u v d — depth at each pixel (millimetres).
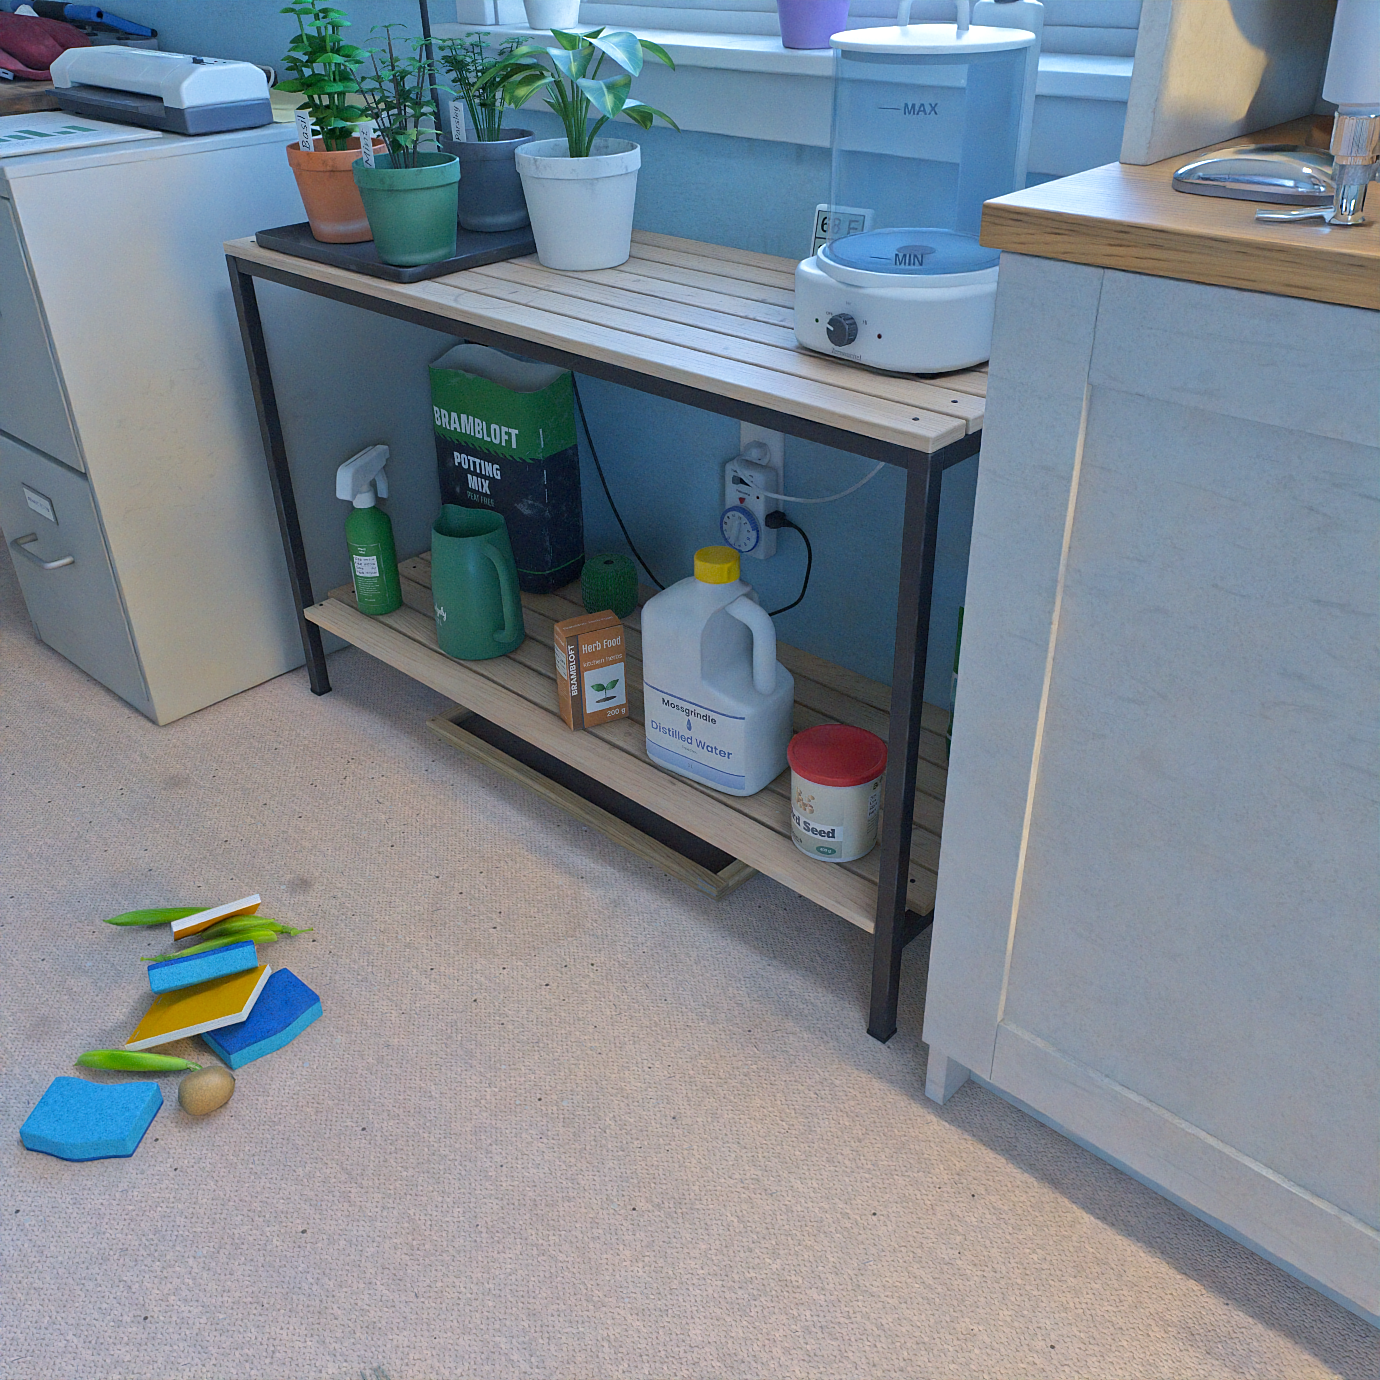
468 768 1700
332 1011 1333
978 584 930
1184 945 939
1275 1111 942
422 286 1364
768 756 1388
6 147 1488
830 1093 1230
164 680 1772
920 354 1059
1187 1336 1021
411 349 1881
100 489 1619
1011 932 1045
